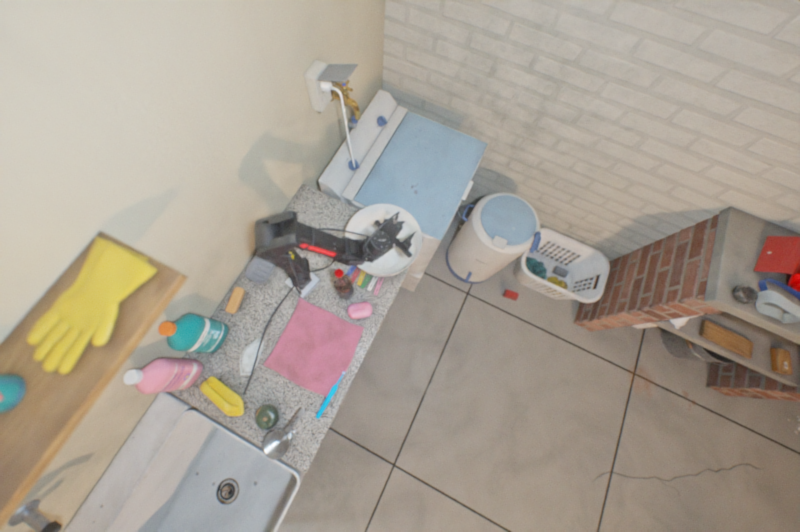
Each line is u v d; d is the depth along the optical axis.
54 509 0.784
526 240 1.423
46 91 0.419
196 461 1.160
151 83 0.537
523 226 1.442
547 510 1.609
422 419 1.733
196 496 1.137
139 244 0.661
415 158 1.251
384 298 1.067
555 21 0.970
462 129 1.512
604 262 1.780
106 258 0.532
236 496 1.138
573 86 1.110
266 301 1.056
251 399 0.959
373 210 1.069
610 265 1.832
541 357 1.852
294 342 1.011
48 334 0.490
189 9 0.539
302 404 0.957
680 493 1.645
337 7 0.914
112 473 0.890
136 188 0.598
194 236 0.801
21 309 0.511
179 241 0.761
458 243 1.725
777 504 1.638
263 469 1.168
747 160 1.056
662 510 1.619
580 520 1.599
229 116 0.728
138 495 0.907
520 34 1.044
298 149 1.072
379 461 1.664
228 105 0.710
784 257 1.102
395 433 1.708
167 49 0.536
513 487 1.638
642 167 1.252
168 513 1.119
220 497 1.137
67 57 0.423
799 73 0.822
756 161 1.046
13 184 0.431
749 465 1.693
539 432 1.724
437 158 1.253
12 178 0.428
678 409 1.775
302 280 0.939
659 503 1.629
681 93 0.980
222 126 0.722
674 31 0.864
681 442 1.722
